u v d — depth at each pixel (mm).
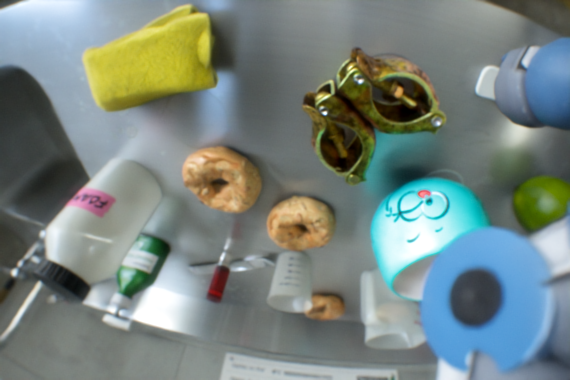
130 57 158
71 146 606
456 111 193
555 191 179
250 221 342
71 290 188
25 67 200
